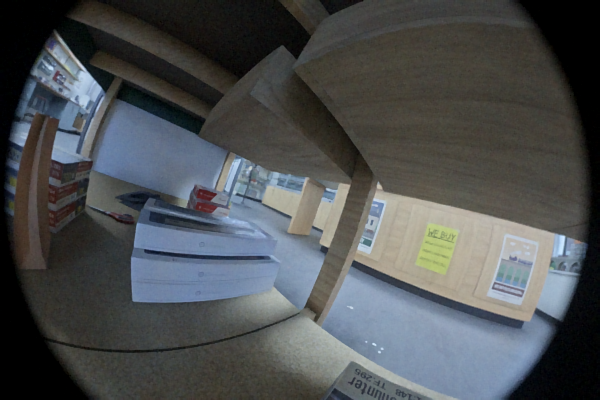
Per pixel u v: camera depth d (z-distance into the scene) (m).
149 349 0.085
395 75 0.086
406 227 1.193
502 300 0.391
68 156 0.121
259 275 0.336
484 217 0.722
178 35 0.242
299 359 0.174
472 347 0.249
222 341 0.165
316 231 3.328
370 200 0.385
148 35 0.187
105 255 0.165
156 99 0.718
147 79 0.430
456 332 0.405
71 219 0.138
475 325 0.418
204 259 0.248
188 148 1.004
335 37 0.090
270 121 0.250
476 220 0.766
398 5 0.053
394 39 0.059
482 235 0.703
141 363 0.060
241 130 0.336
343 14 0.099
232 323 0.213
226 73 0.411
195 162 1.069
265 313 0.276
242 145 0.474
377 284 1.100
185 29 0.225
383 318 0.600
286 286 0.747
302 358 0.177
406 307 0.738
